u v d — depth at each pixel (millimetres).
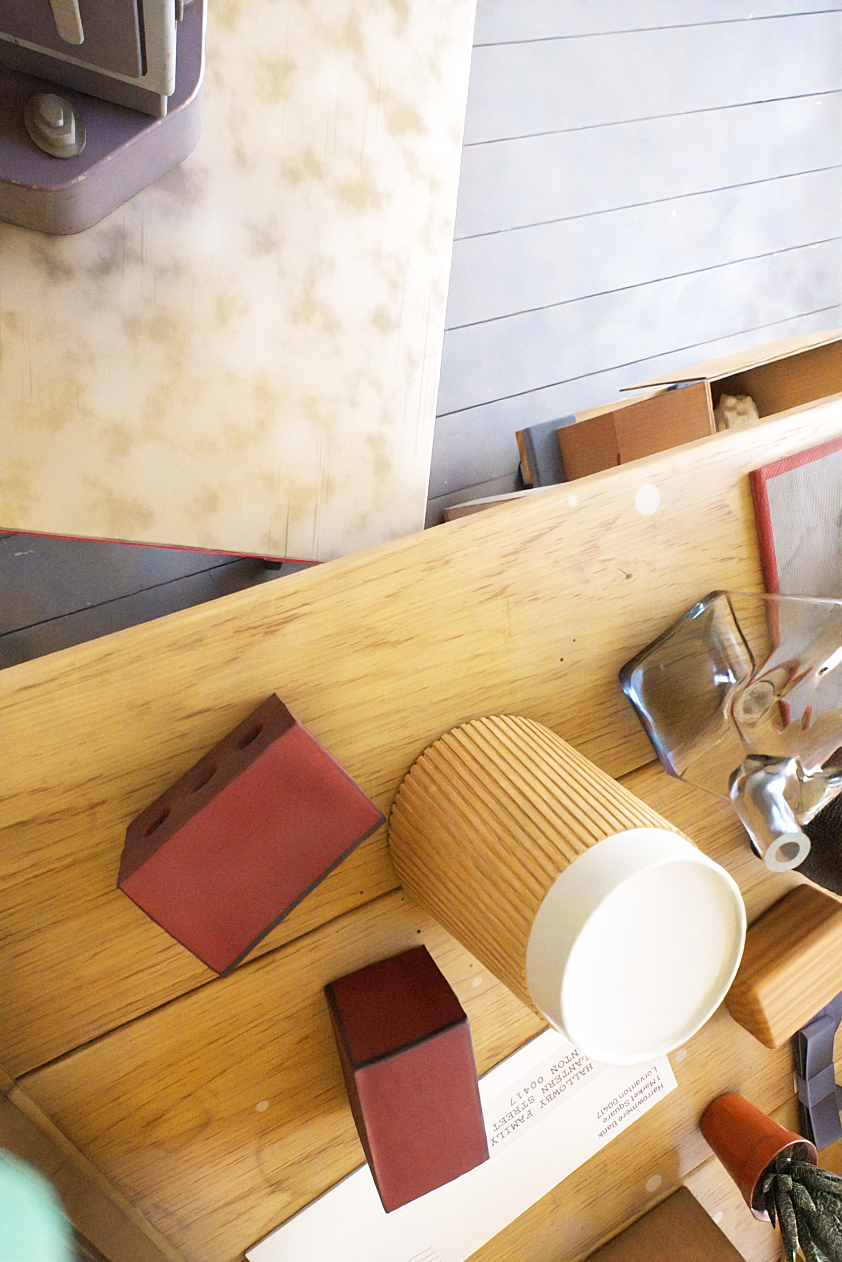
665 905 185
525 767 233
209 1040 261
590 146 1100
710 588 309
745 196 1230
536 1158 342
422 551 252
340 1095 290
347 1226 304
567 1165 352
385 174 383
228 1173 277
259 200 362
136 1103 255
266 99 353
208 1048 262
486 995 309
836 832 314
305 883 207
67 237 333
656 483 286
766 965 343
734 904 195
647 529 289
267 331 377
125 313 349
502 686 278
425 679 264
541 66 1043
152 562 982
